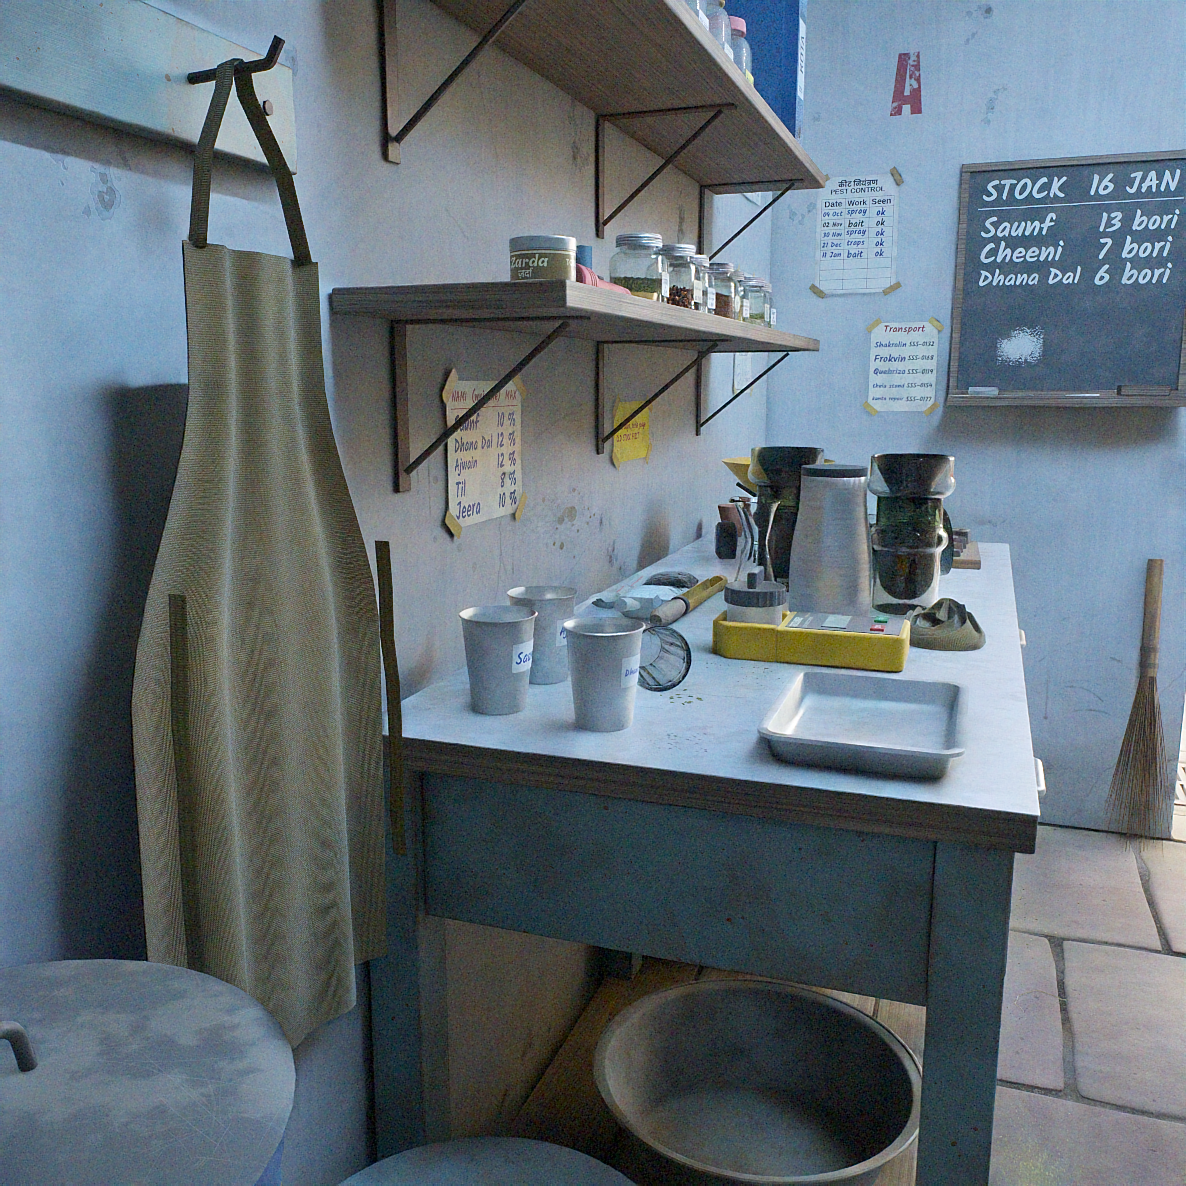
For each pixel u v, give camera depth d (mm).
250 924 866
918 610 1474
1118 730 2856
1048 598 2860
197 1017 556
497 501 1378
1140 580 2777
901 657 1260
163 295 806
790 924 972
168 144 802
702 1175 1247
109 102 719
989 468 2855
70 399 730
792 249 2931
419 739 1036
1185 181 2581
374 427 1096
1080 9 2607
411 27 1117
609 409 1774
